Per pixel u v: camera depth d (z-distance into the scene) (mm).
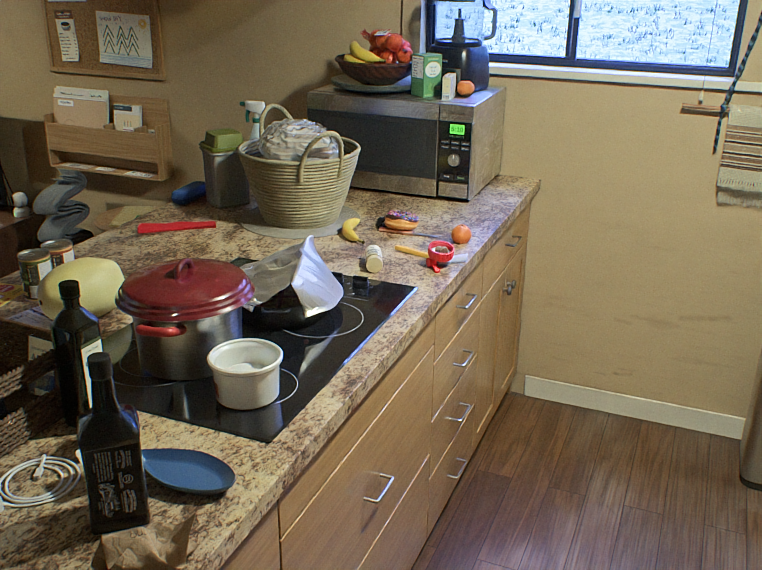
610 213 2992
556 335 3250
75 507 1255
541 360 3315
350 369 1670
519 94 2962
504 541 2560
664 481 2855
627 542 2562
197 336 1571
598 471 2906
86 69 3645
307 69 3246
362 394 1636
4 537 1191
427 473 2295
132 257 2246
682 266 2961
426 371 2124
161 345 1576
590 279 3112
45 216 4000
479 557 2492
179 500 1274
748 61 2629
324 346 1753
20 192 3886
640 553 2516
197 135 3557
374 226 2513
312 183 2365
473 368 2619
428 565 2458
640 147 2868
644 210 2941
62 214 3626
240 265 2186
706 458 2986
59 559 1150
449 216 2613
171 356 1582
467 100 2683
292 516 1471
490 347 2840
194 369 1598
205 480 1311
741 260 2875
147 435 1440
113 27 3510
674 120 2793
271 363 1577
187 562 1147
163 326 1555
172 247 2323
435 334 2149
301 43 3215
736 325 2964
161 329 1498
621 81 2789
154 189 3754
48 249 1980
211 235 2421
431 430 2265
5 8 3706
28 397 1539
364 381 1635
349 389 1595
